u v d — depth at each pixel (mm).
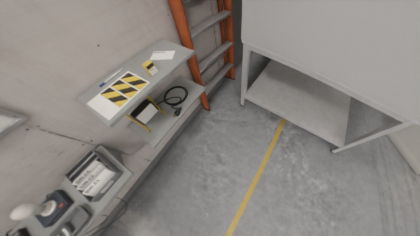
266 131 1521
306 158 1398
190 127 1467
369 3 444
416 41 448
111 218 949
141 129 785
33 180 461
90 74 509
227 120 1549
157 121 822
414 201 1228
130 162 926
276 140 1476
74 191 522
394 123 803
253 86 1528
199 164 1283
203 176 1231
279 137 1497
